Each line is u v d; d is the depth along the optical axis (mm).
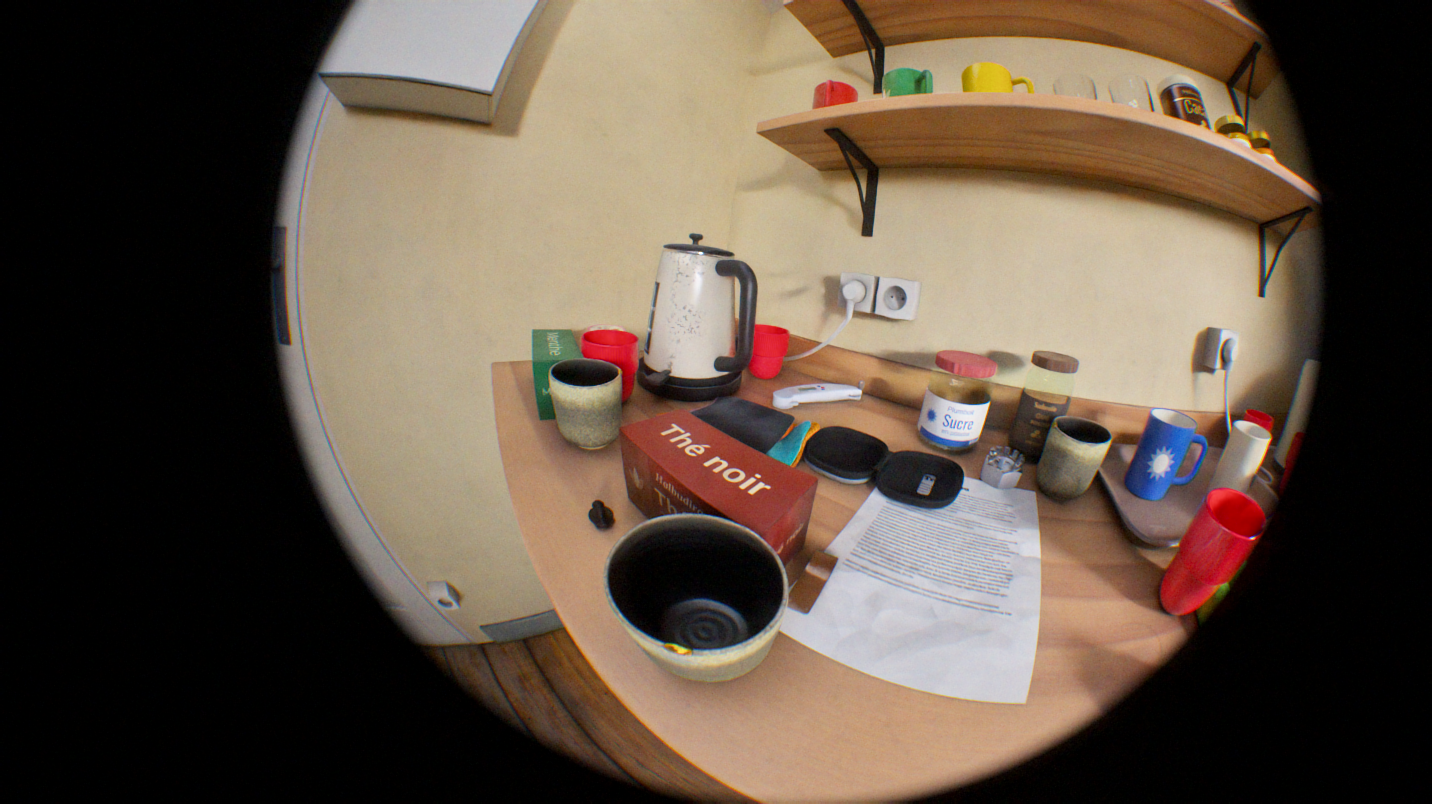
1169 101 143
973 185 435
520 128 316
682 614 93
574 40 338
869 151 459
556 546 109
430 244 219
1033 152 314
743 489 152
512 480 144
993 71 291
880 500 235
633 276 554
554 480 171
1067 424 239
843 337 564
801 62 646
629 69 451
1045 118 232
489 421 305
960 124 310
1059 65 319
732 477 162
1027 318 382
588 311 480
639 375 413
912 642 83
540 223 385
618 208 506
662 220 593
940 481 249
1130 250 277
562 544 113
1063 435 202
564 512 143
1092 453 169
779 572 94
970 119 292
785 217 652
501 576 212
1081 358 323
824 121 379
